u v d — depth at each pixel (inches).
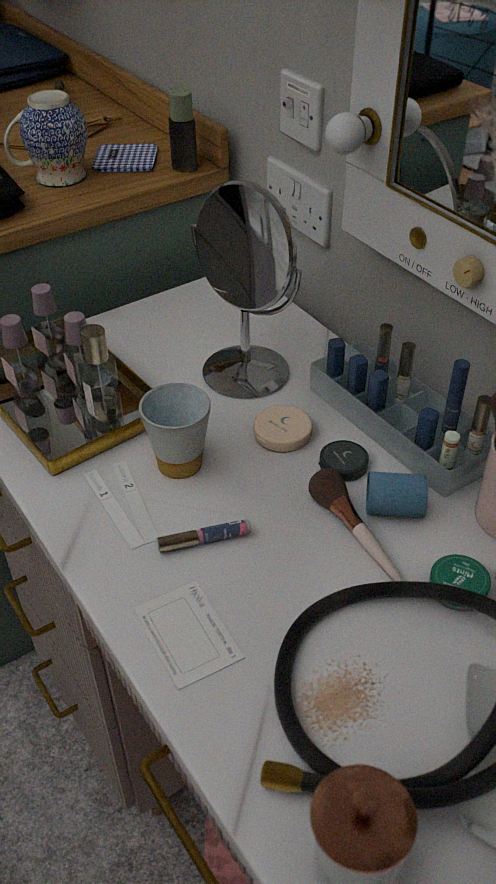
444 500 36.59
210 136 49.35
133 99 55.98
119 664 30.82
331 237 45.41
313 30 40.14
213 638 31.25
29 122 45.70
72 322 39.28
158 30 52.49
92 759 59.00
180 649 30.90
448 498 36.68
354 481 37.54
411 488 34.67
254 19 43.73
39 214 45.64
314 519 35.82
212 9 46.61
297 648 30.53
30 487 37.45
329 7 38.59
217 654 30.72
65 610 40.11
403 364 38.99
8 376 41.53
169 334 46.45
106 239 48.44
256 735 28.34
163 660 30.55
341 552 34.41
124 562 34.12
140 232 49.52
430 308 40.75
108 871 53.32
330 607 31.72
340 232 44.55
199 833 55.06
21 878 53.05
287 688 28.99
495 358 38.27
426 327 41.57
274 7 41.96
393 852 22.33
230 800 26.67
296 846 25.58
